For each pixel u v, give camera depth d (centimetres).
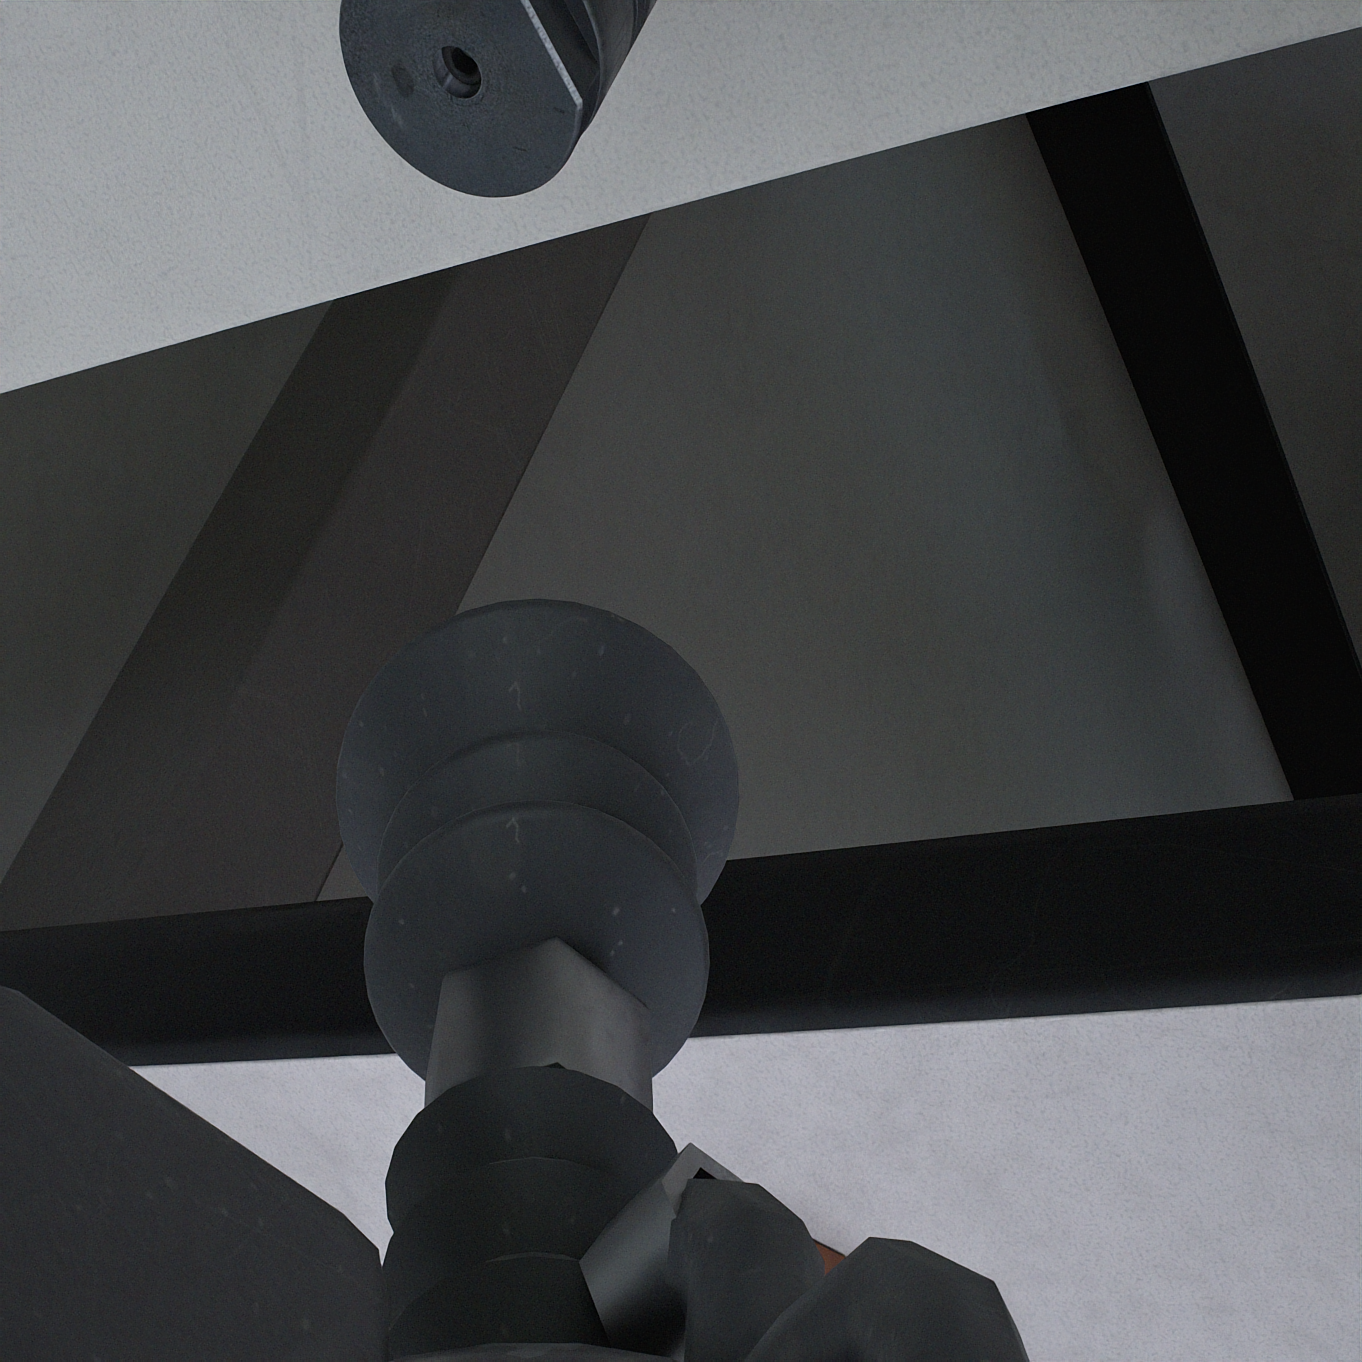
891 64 27.5
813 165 28.7
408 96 24.9
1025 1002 36.3
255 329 80.5
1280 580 148.5
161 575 76.3
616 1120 13.7
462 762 15.2
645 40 28.5
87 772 64.1
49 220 33.6
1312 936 34.3
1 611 71.2
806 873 40.2
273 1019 44.5
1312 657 151.7
